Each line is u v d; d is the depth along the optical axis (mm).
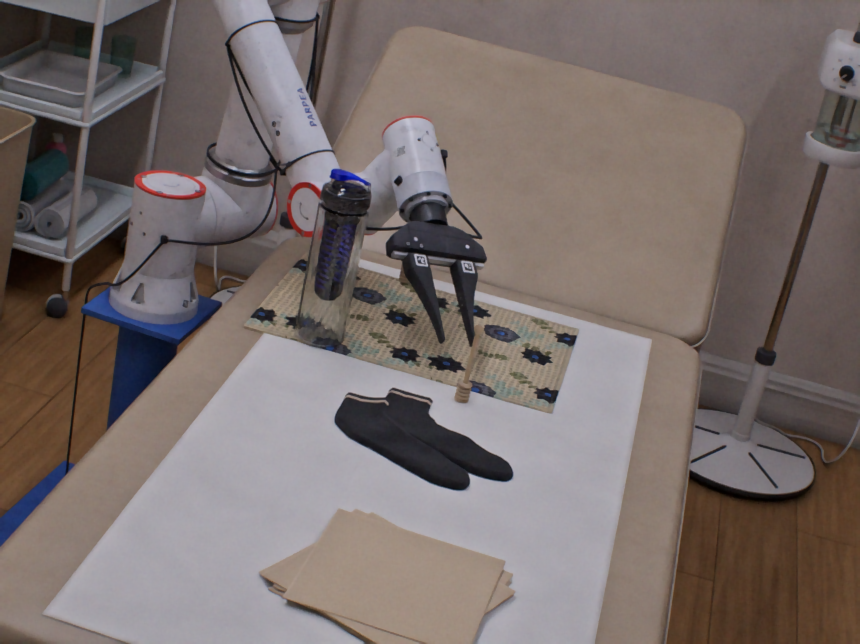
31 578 1520
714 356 3857
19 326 3517
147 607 1520
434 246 2155
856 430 3682
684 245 2596
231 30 2260
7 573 1520
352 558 1659
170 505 1699
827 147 3191
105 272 3885
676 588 3076
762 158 3659
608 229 2603
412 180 2194
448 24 3709
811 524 3436
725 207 2675
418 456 1902
